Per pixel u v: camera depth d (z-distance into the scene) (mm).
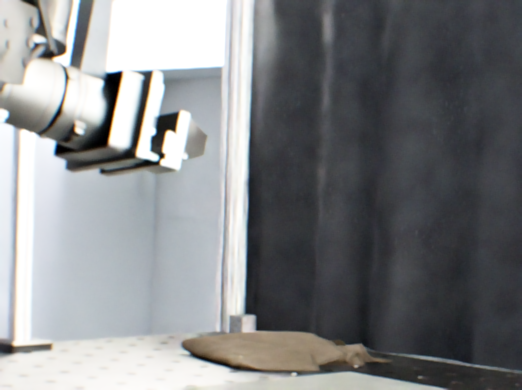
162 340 1766
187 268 2273
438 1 1687
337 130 1789
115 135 959
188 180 2268
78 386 1345
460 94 1667
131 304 2301
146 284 2323
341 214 1791
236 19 1862
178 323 2290
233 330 1875
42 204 2149
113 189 2256
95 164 1000
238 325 1868
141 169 989
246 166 1890
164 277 2313
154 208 2326
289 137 1870
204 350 1583
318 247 1823
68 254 2194
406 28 1707
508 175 1609
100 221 2239
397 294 1720
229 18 1873
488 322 1630
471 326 1646
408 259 1714
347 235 1791
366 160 1780
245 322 1867
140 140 961
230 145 1873
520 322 1600
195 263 2259
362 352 1608
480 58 1636
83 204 2211
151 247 2327
